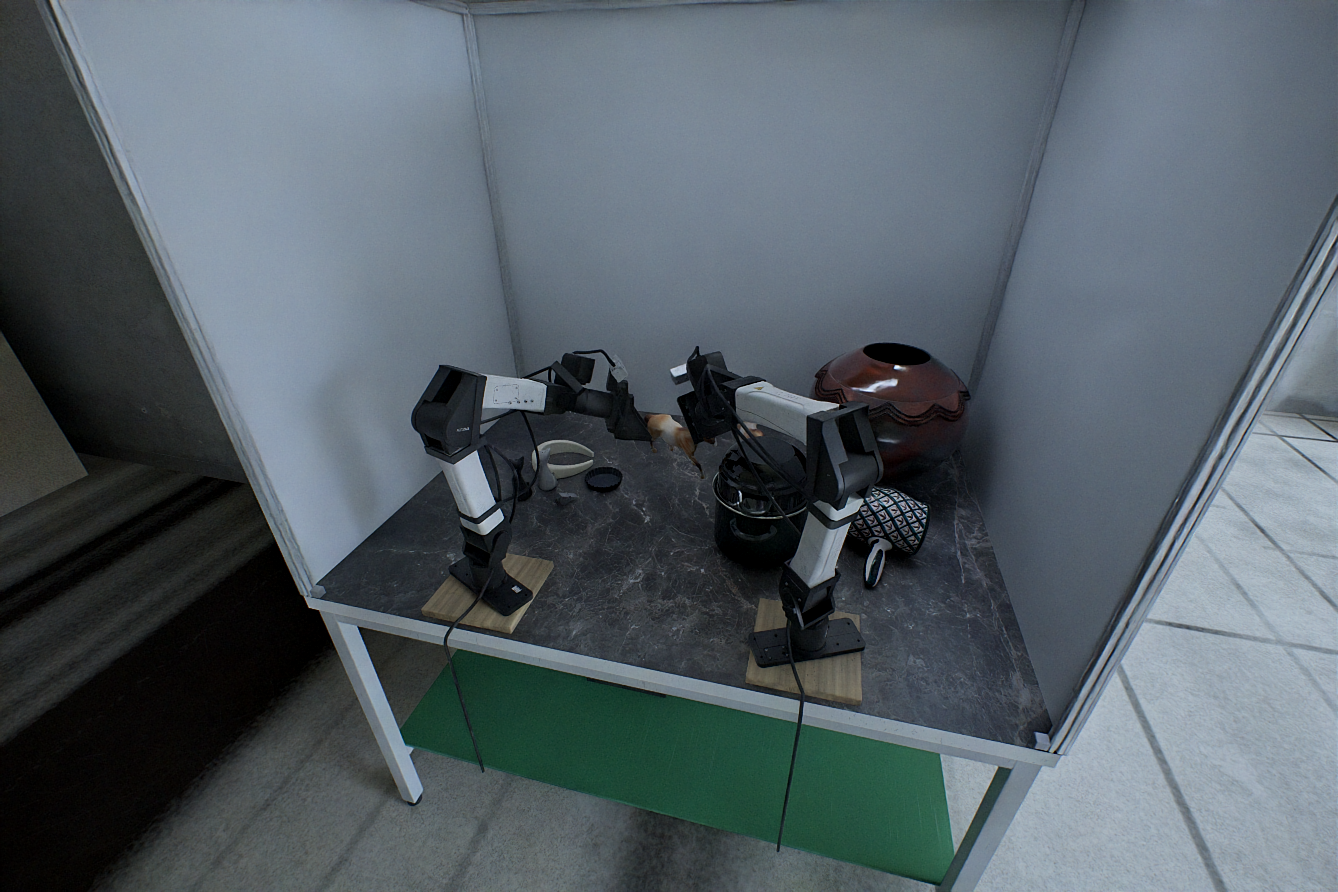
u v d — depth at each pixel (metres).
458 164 1.469
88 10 0.719
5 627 2.091
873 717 0.925
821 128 1.358
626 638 1.062
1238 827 1.496
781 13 1.270
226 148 0.905
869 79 1.289
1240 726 1.743
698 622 1.094
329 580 1.194
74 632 2.072
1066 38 1.160
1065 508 0.957
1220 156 0.674
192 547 2.479
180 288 0.851
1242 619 2.111
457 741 1.468
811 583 0.920
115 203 2.244
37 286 2.597
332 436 1.181
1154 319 0.768
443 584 1.159
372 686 1.320
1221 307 0.642
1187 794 1.570
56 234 2.408
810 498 0.822
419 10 1.271
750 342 1.661
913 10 1.212
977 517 1.374
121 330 2.593
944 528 1.338
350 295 1.182
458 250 1.512
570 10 1.364
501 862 1.435
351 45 1.109
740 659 1.020
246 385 0.987
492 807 1.549
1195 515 0.638
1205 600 2.194
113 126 0.745
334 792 1.583
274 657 1.977
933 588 1.170
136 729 1.744
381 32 1.176
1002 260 1.397
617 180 1.530
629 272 1.646
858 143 1.355
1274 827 1.495
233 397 0.946
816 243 1.486
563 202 1.594
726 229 1.523
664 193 1.517
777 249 1.517
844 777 1.386
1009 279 1.391
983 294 1.449
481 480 1.032
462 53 1.430
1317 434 3.317
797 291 1.558
